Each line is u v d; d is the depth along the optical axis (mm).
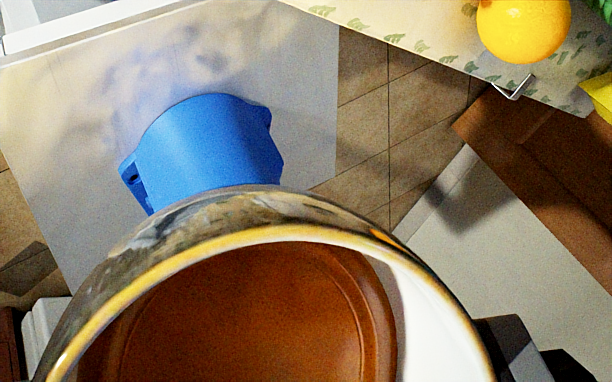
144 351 99
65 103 598
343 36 1670
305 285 104
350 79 1788
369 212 2281
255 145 658
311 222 79
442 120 2158
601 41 710
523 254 2074
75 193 671
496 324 92
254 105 725
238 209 82
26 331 1614
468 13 561
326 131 821
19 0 940
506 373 83
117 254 85
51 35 579
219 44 648
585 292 1909
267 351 103
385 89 1895
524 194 1930
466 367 88
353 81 1800
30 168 623
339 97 1811
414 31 539
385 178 2196
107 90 613
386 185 2227
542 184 1909
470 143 2107
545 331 1960
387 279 103
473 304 2149
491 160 2039
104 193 692
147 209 727
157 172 643
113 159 669
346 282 106
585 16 662
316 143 825
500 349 87
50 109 594
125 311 98
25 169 621
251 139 662
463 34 576
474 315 2136
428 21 540
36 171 629
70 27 588
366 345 106
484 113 2121
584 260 1756
